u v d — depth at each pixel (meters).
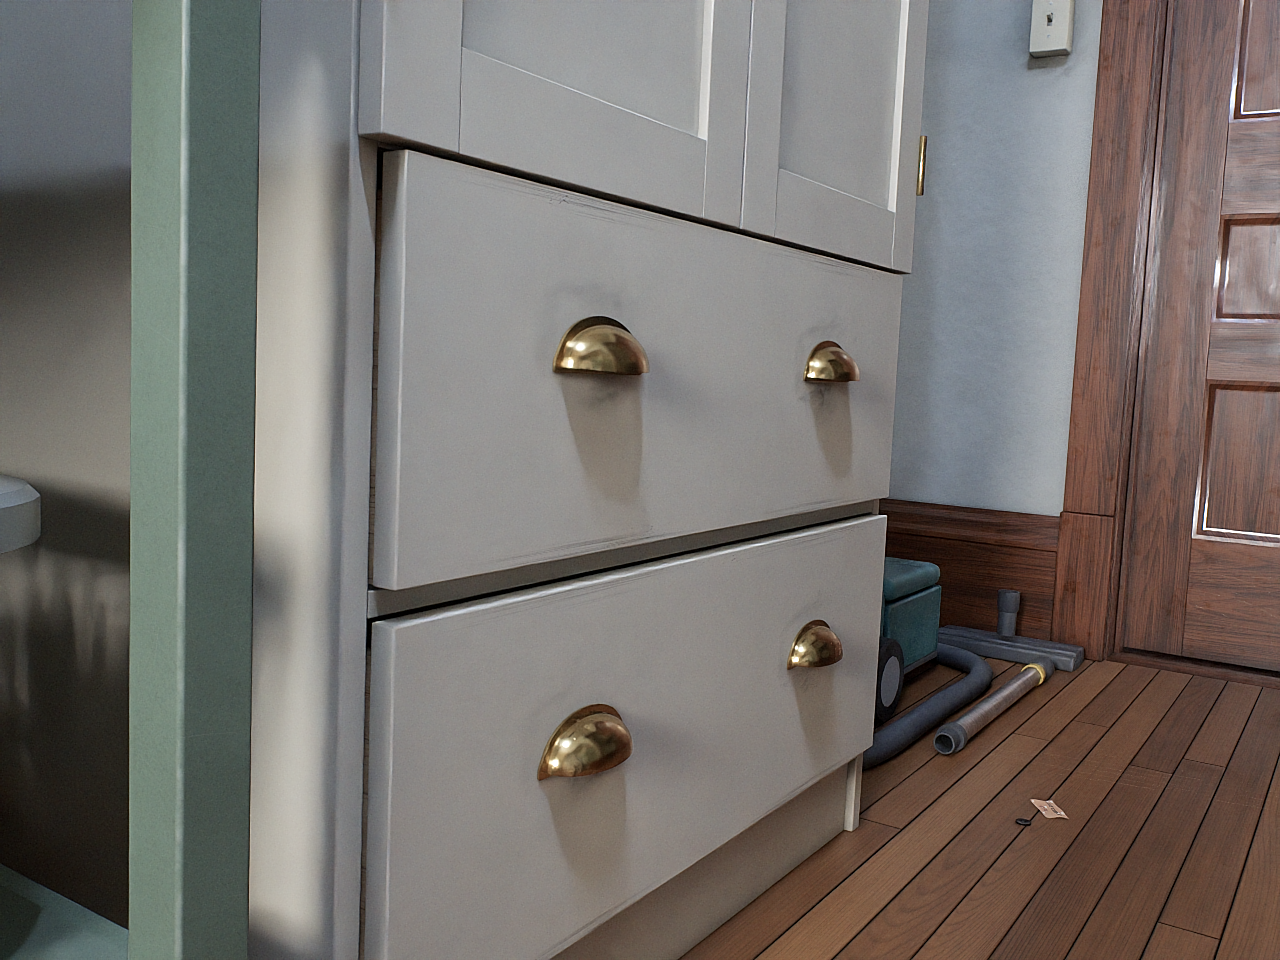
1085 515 2.196
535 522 0.743
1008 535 2.286
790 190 1.002
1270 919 1.148
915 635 1.925
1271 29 2.099
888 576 1.854
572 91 0.734
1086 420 2.193
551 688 0.774
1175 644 2.231
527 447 0.730
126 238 0.728
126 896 0.766
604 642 0.823
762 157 0.954
